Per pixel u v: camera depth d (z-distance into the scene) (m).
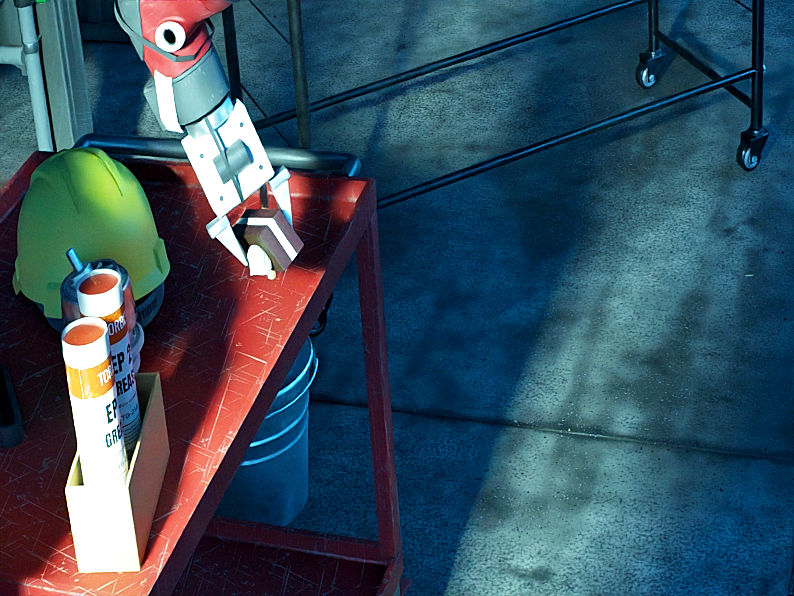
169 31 2.209
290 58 4.965
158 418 2.104
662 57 4.565
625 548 3.178
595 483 3.334
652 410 3.496
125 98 4.870
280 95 4.784
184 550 1.999
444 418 3.547
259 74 4.902
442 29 5.017
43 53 3.848
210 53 2.161
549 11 5.044
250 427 2.173
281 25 5.151
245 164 2.199
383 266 4.030
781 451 3.350
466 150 4.430
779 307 3.737
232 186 2.211
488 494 3.341
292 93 4.786
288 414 3.221
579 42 4.862
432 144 4.473
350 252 2.504
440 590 3.140
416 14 5.117
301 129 3.639
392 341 3.784
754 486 3.277
